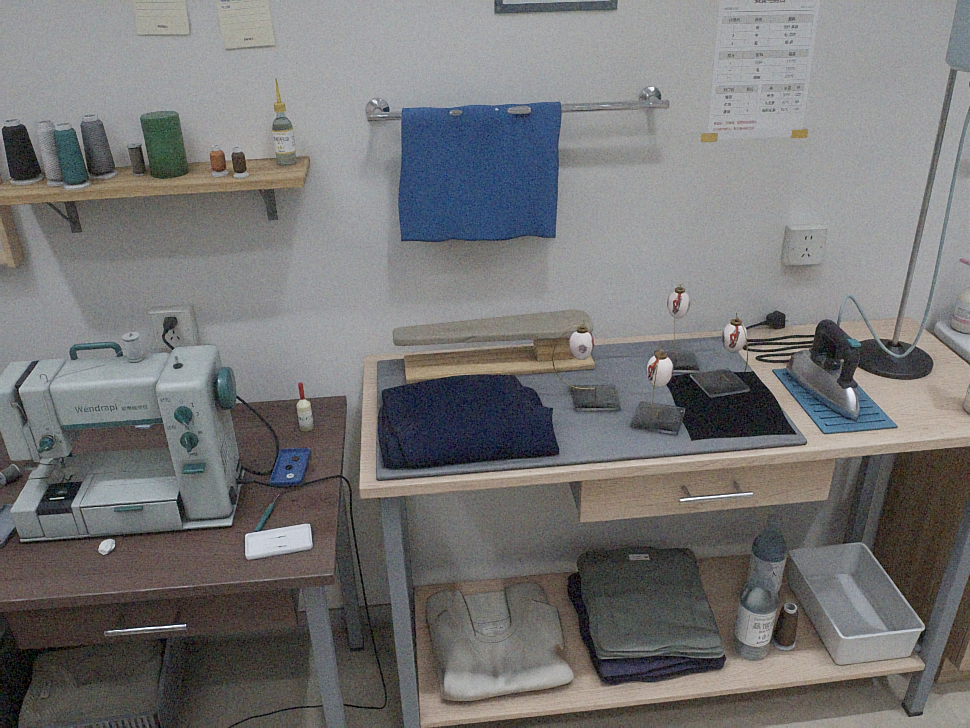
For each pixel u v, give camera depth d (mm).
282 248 1807
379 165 1747
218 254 1797
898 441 1576
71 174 1543
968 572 1818
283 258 1818
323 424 1858
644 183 1827
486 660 1967
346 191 1764
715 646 1902
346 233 1807
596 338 1993
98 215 1730
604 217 1854
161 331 1828
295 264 1827
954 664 2041
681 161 1813
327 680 1616
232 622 1522
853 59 1748
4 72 1582
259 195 1748
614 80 1717
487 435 1517
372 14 1609
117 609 1480
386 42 1635
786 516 2320
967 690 2096
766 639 1947
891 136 1837
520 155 1698
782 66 1739
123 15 1560
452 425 1530
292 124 1688
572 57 1687
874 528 2379
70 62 1587
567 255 1886
